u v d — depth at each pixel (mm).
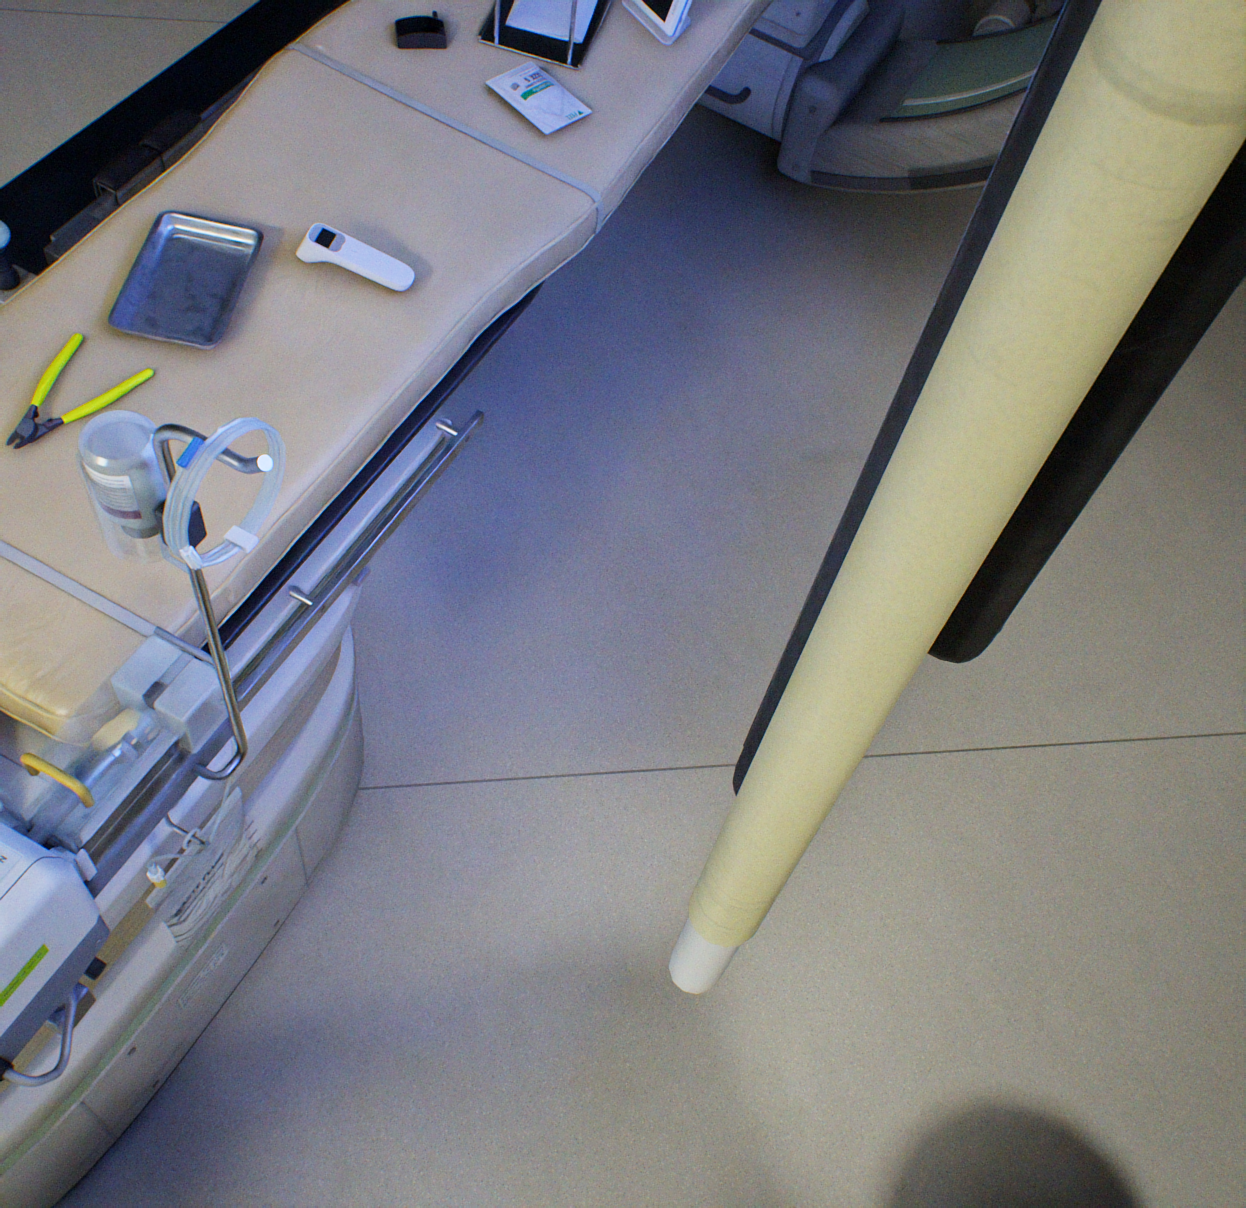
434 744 2335
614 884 2247
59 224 2815
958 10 3655
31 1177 1718
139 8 3209
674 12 1995
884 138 2842
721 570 2607
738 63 2921
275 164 1793
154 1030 1799
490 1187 1982
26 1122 1596
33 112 2986
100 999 1637
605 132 1914
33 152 2925
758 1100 2098
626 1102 2069
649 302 2950
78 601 1420
